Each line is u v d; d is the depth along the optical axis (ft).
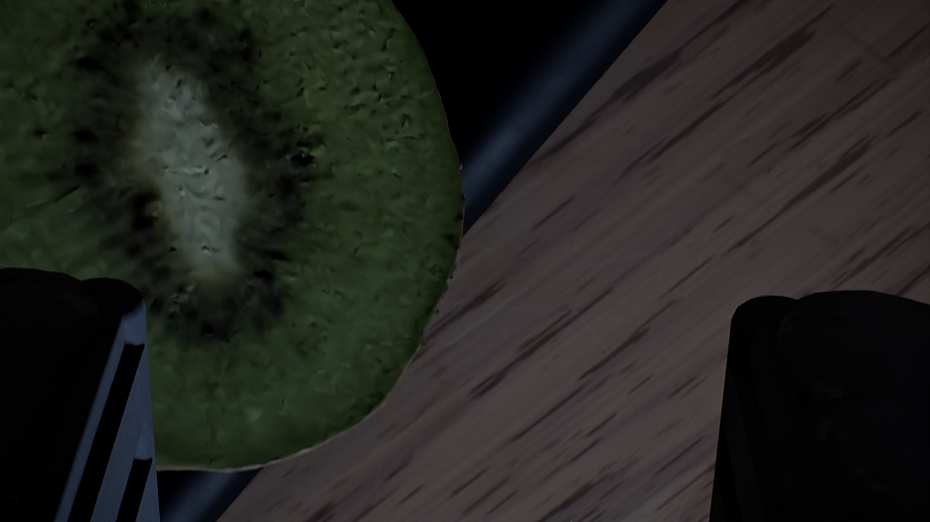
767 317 0.320
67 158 0.647
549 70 0.745
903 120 0.854
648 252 0.846
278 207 0.662
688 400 0.880
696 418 0.885
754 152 0.841
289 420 0.657
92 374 0.301
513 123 0.749
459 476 0.865
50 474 0.279
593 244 0.837
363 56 0.675
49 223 0.644
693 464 0.895
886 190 0.865
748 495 0.301
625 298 0.852
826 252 0.869
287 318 0.660
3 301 0.309
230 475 0.776
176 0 0.660
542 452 0.871
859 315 0.312
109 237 0.648
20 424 0.285
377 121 0.674
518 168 0.766
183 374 0.650
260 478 0.840
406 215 0.674
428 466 0.859
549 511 0.884
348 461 0.847
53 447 0.284
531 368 0.853
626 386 0.869
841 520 0.273
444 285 0.674
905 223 0.875
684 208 0.842
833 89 0.839
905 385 0.295
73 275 0.644
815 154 0.849
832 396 0.295
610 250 0.841
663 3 0.756
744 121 0.834
